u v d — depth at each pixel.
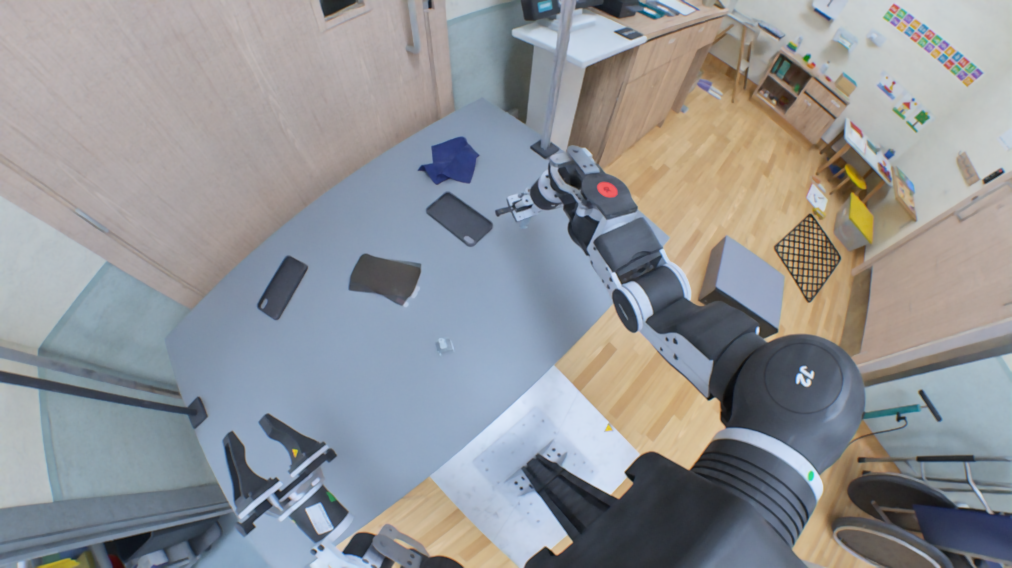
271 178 0.807
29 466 0.232
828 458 0.120
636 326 0.352
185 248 0.690
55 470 0.280
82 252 0.414
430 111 1.101
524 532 0.700
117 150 0.388
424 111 1.081
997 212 0.501
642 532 0.143
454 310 0.700
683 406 1.269
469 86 1.135
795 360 0.166
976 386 0.466
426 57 0.900
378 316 0.692
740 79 2.403
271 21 0.491
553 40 0.804
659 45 1.041
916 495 0.584
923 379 0.679
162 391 0.655
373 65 0.794
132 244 0.533
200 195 0.644
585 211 0.410
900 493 0.658
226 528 0.962
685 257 1.571
